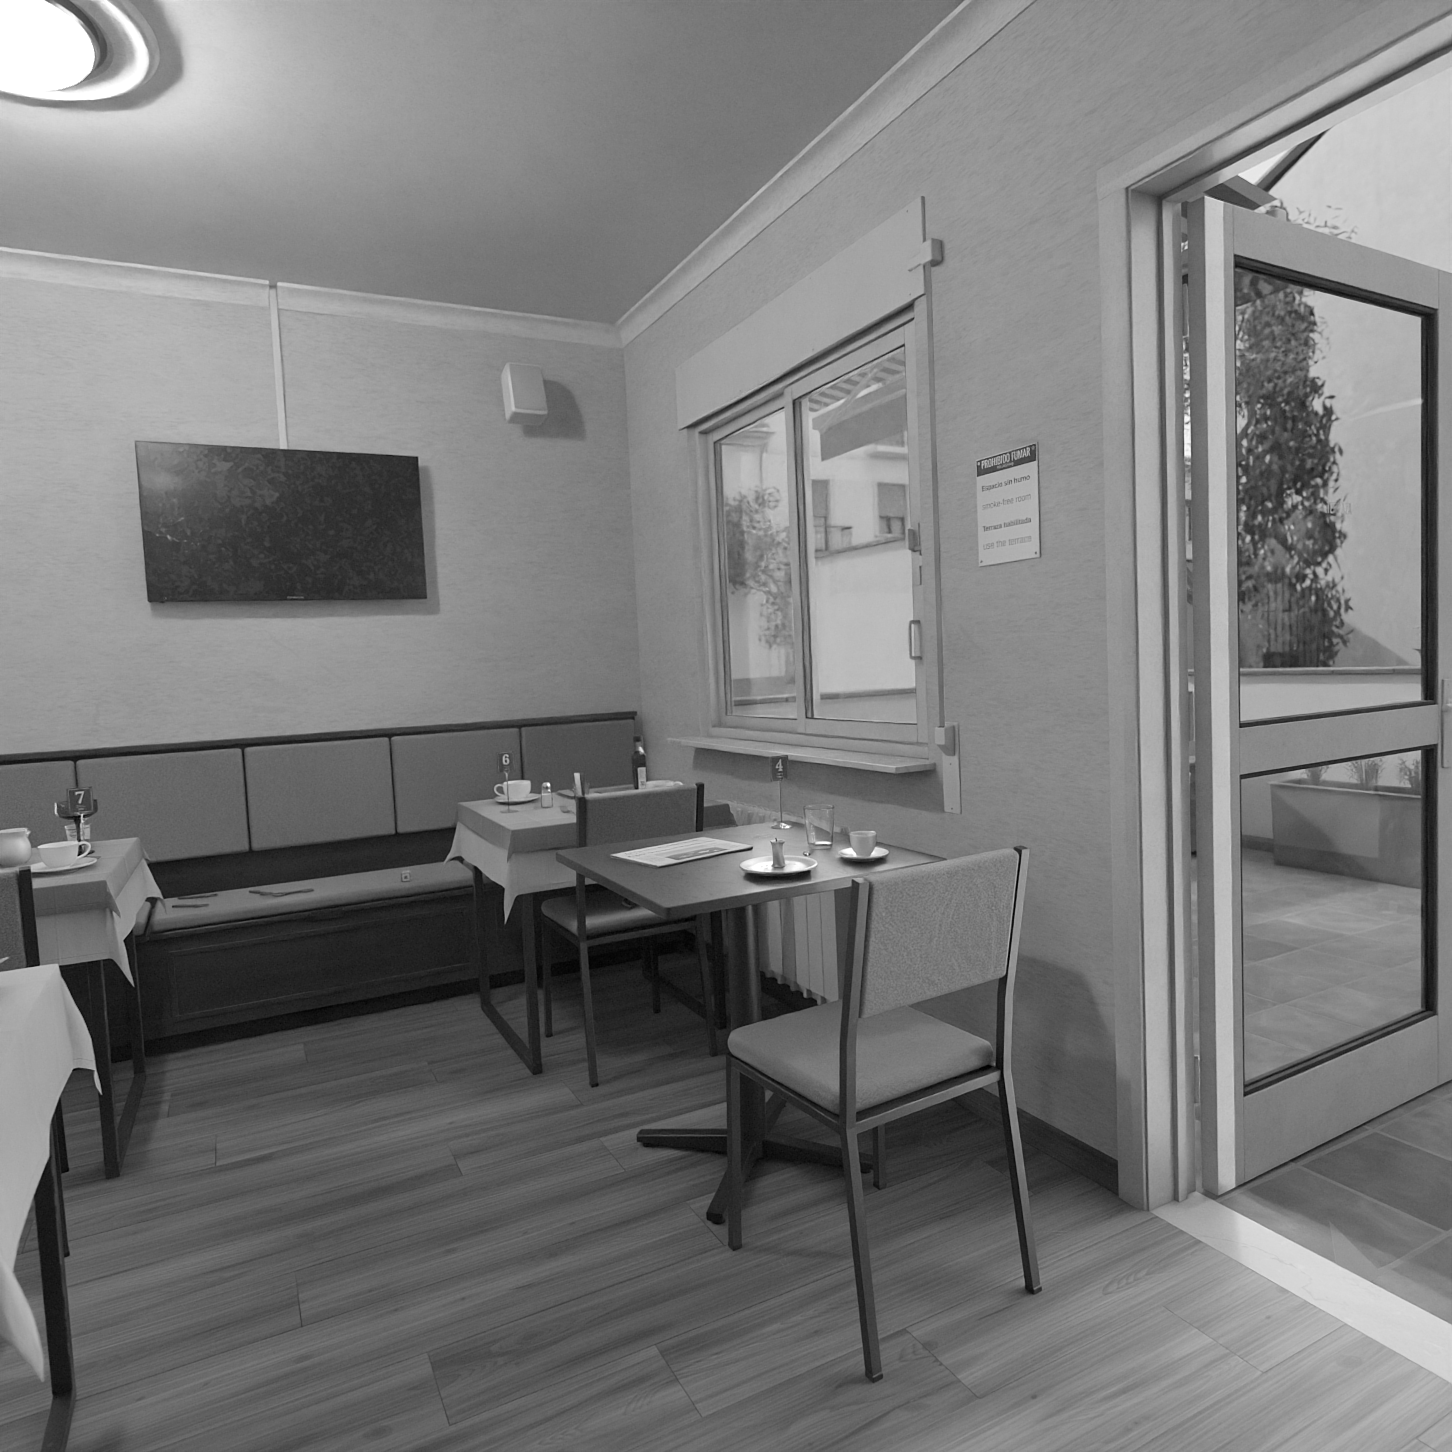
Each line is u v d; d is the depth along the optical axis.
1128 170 1.911
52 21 2.054
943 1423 1.516
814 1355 1.676
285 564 3.611
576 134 2.679
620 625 4.314
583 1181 2.278
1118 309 1.955
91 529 3.392
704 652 3.835
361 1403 1.613
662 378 3.938
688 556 3.836
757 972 2.307
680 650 3.964
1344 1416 1.494
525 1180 2.295
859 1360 1.659
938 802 2.579
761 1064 1.847
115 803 3.387
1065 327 2.092
